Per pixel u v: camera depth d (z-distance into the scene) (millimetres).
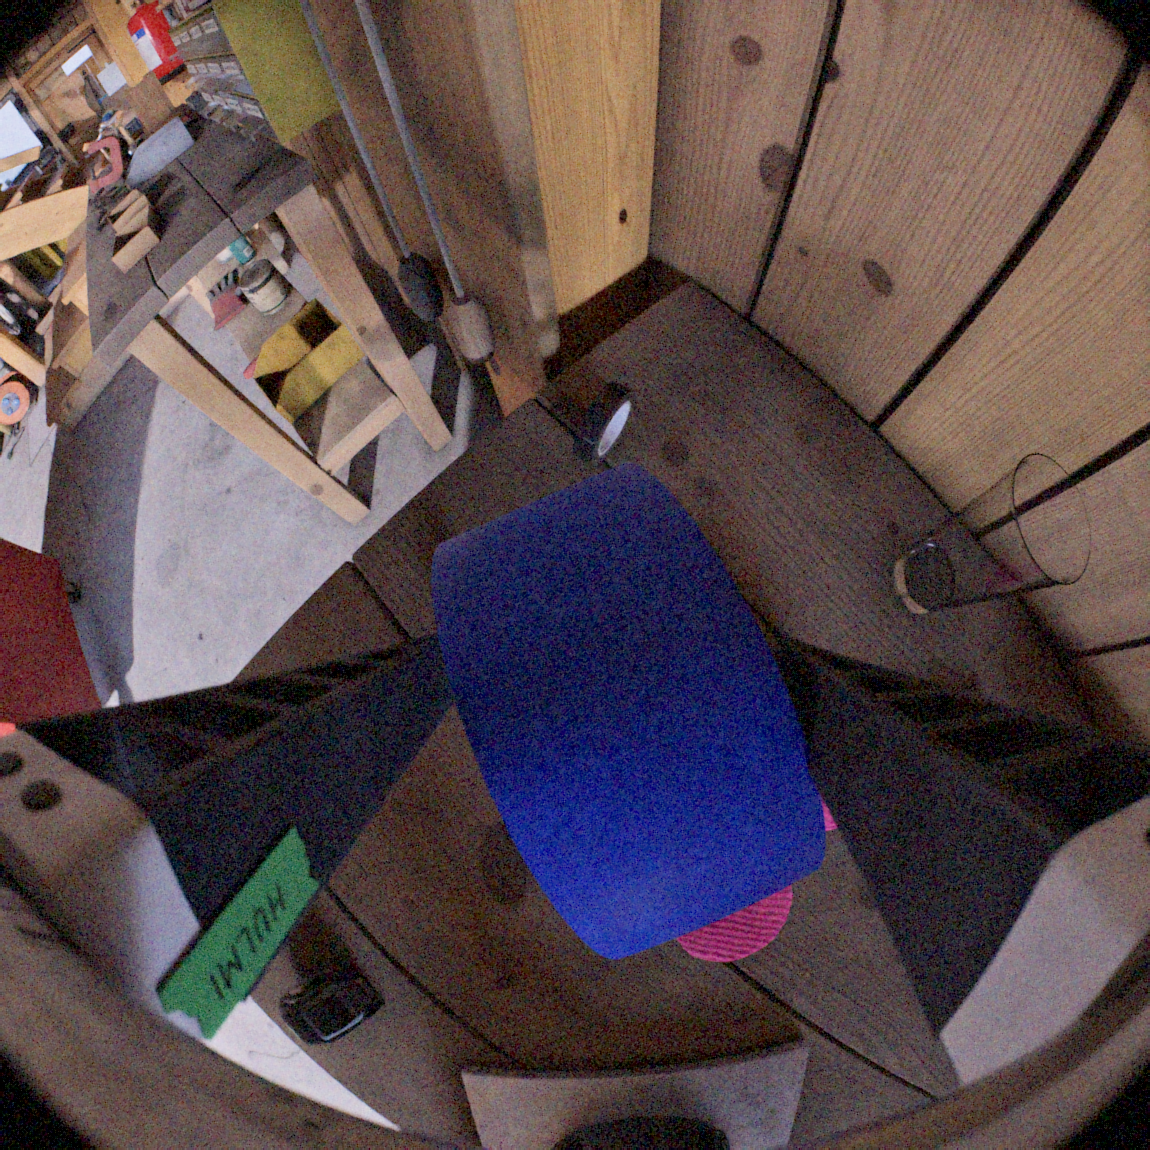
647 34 197
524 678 80
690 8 172
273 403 1005
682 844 74
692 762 74
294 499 1328
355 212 979
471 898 302
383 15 142
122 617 1279
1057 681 306
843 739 62
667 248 408
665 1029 267
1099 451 190
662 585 83
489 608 88
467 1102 249
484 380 1266
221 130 557
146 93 531
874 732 53
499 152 207
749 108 223
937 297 236
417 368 1405
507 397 655
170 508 1359
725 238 346
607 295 440
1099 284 127
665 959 284
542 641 82
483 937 294
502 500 368
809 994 265
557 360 415
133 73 758
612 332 502
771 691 75
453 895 303
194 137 577
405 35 153
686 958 283
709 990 274
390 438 1353
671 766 74
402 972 287
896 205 209
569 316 427
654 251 425
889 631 330
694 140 279
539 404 388
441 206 304
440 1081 256
